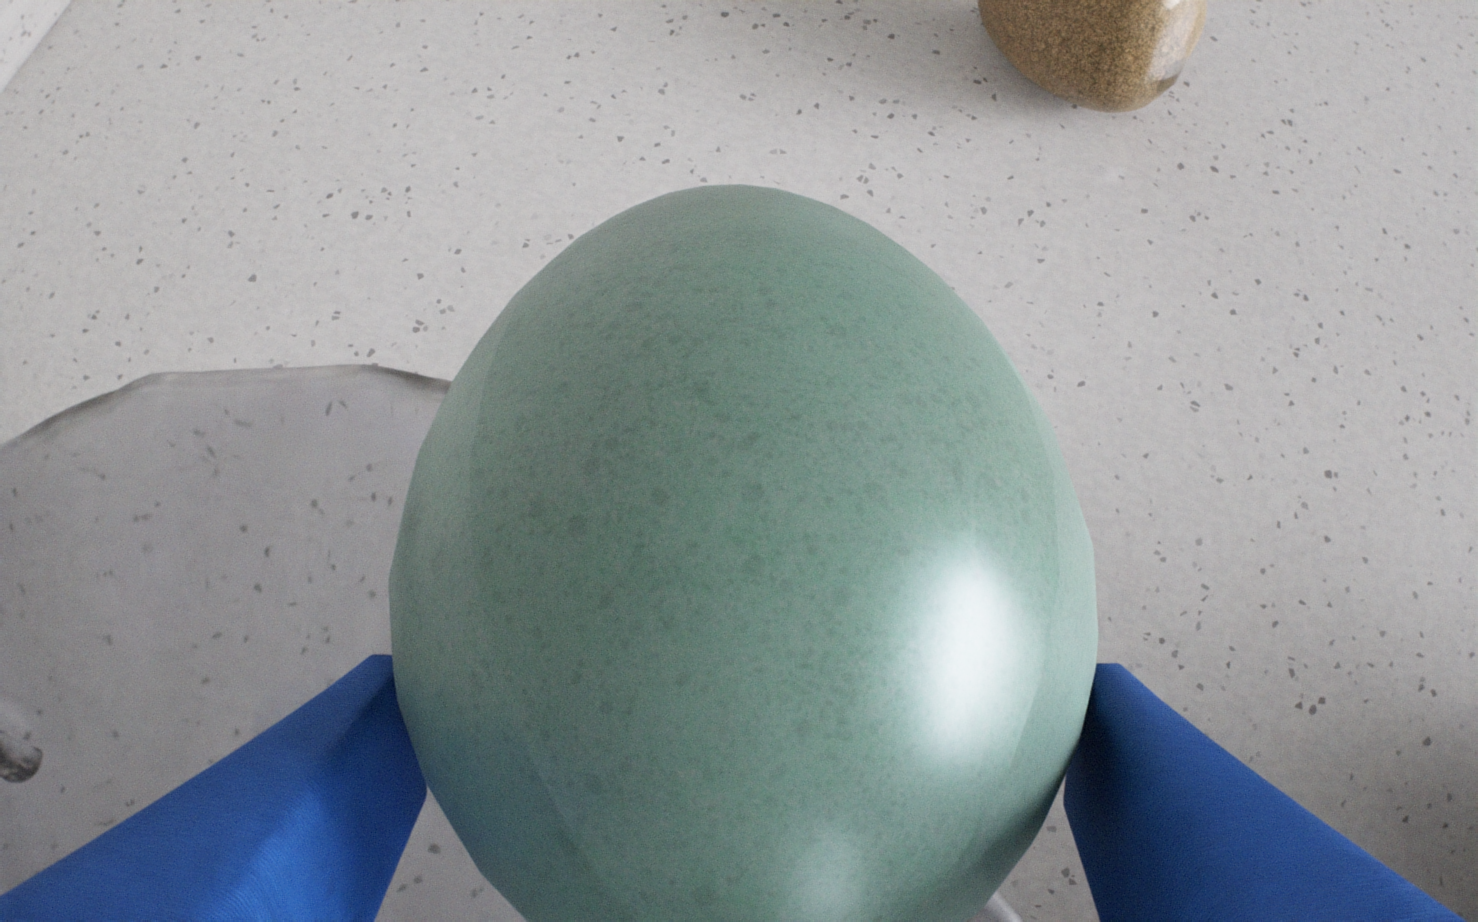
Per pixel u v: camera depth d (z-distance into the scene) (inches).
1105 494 8.60
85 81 9.88
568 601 2.93
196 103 9.76
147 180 9.43
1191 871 2.81
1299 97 10.22
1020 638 3.09
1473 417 8.99
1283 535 8.53
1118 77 8.86
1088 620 3.43
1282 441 8.83
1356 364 9.13
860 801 2.86
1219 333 9.17
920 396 3.19
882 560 2.92
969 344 3.52
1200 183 9.74
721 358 3.14
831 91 9.93
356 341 8.88
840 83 9.97
